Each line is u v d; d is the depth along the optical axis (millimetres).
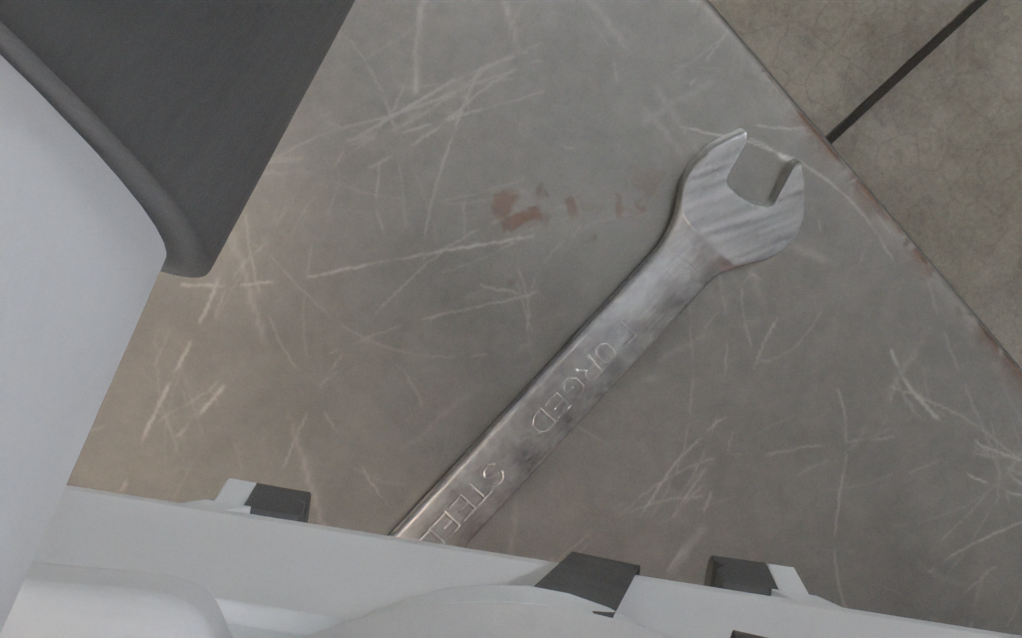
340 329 357
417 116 356
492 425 358
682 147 363
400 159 356
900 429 372
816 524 371
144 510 224
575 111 360
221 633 169
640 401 365
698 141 363
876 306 370
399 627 130
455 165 357
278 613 196
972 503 375
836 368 370
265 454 357
